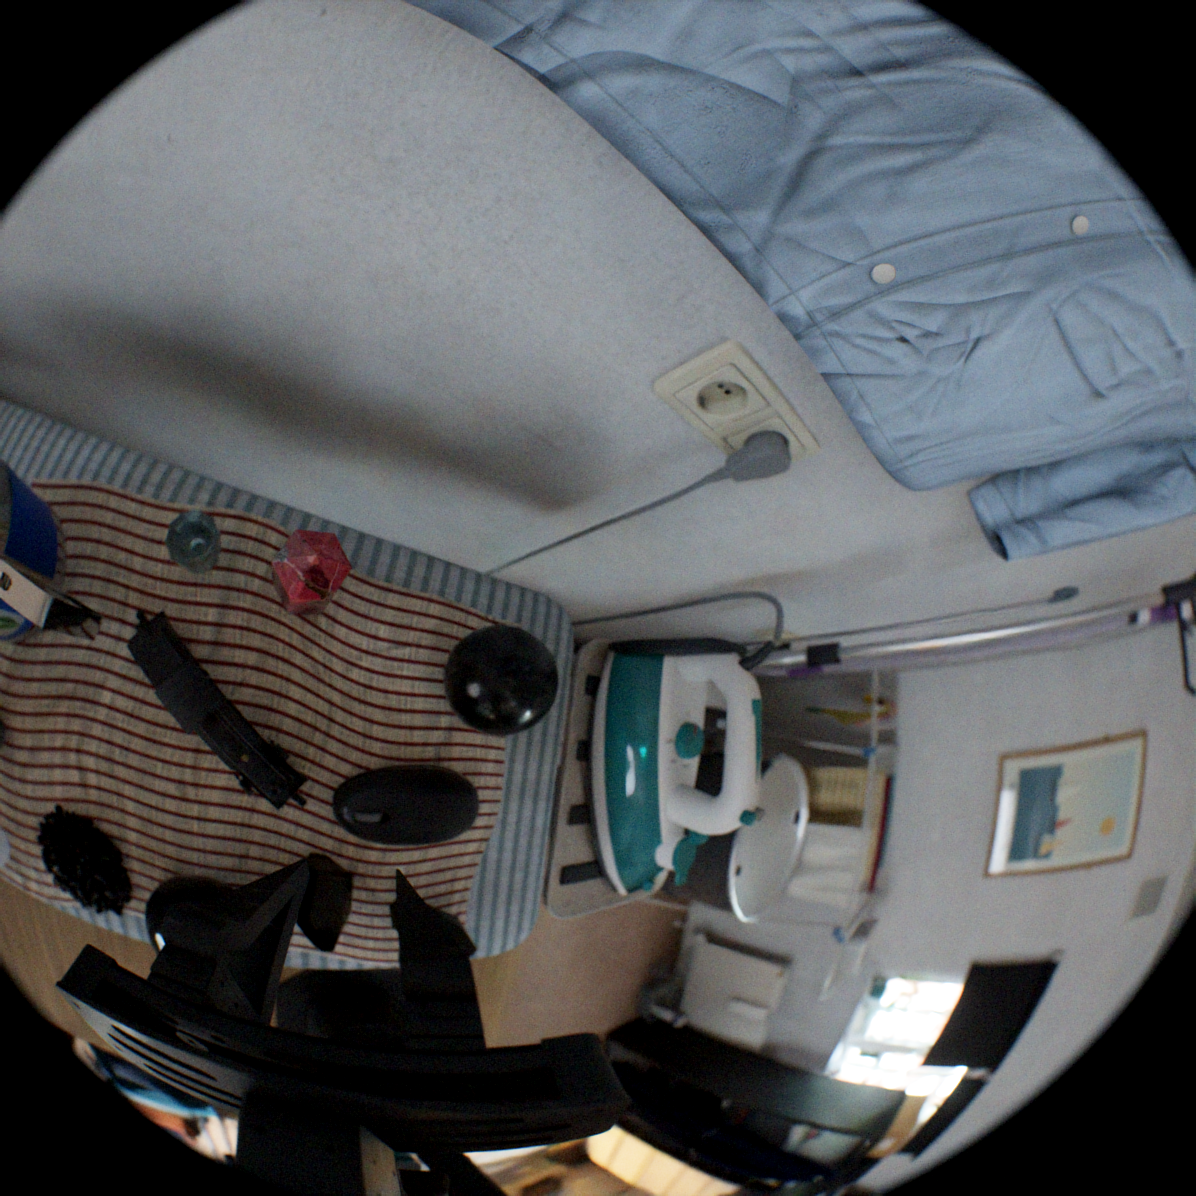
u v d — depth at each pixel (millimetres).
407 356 282
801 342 137
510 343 269
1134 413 61
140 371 240
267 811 194
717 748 1926
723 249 102
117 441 356
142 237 101
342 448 413
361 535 277
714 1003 1211
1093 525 129
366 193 141
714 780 940
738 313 217
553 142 120
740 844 792
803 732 1625
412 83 75
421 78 73
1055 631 348
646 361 273
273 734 210
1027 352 90
